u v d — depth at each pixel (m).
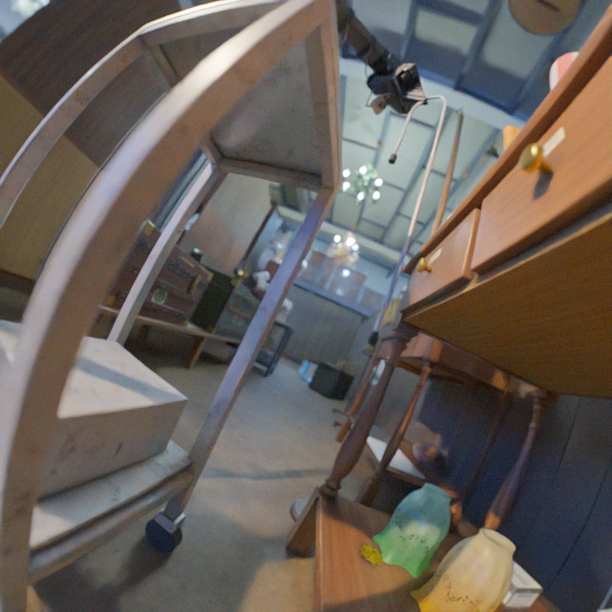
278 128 0.351
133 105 1.096
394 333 0.548
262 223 3.831
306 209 5.202
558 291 0.178
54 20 0.471
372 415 0.504
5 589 0.055
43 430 0.092
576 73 0.095
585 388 0.318
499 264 0.219
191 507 0.453
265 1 0.150
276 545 0.441
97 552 0.235
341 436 1.487
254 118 0.347
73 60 0.664
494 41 1.135
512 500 0.403
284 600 0.296
